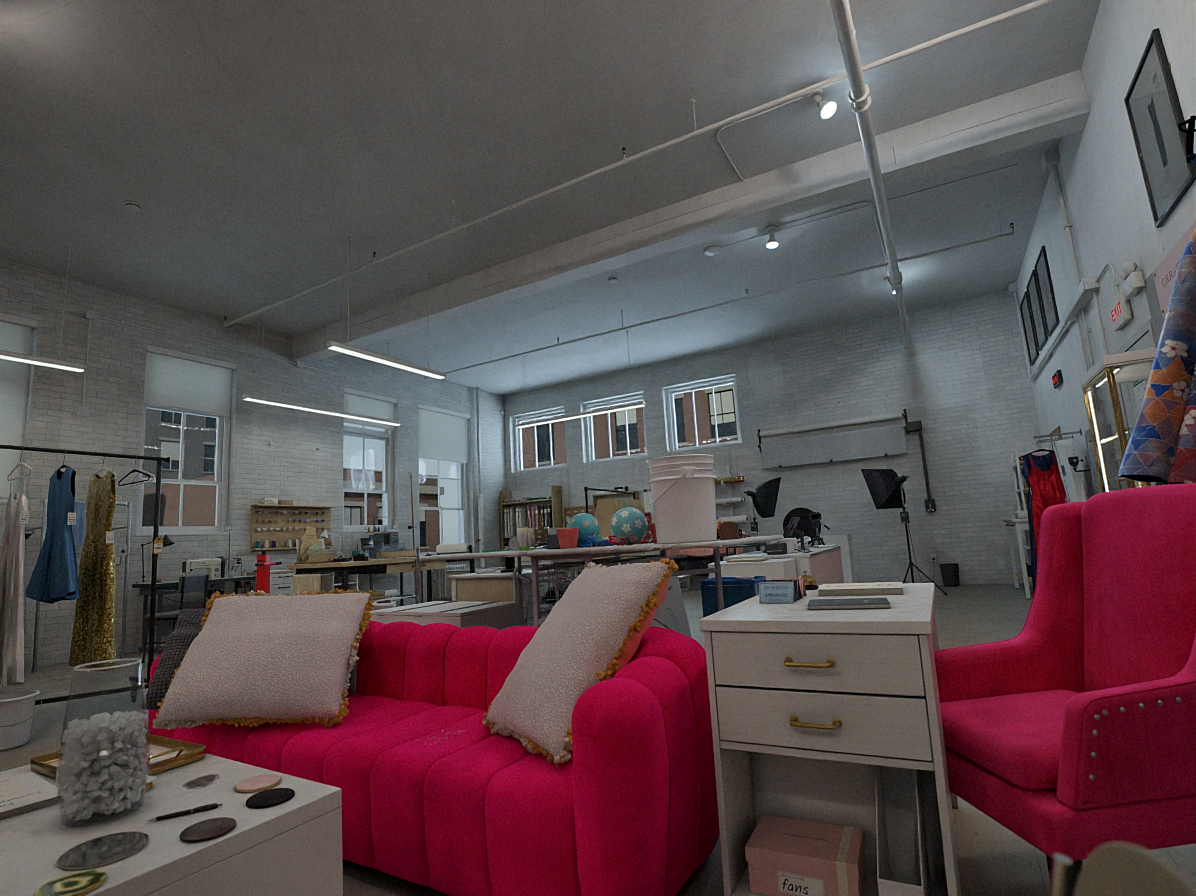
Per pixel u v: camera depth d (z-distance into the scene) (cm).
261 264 652.8
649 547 246.0
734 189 554.8
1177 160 301.6
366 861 173.5
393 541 926.5
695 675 167.9
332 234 601.5
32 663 577.8
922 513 883.6
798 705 144.2
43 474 605.8
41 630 587.7
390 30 366.1
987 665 169.2
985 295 871.1
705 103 448.2
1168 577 143.7
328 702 204.8
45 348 619.8
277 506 821.2
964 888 152.8
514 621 345.1
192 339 752.4
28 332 612.0
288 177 504.6
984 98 455.1
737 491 1027.3
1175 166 305.0
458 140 473.4
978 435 857.8
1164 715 119.3
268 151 469.7
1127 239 393.1
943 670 169.1
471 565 658.0
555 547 297.6
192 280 678.0
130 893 100.2
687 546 237.9
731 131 482.0
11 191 490.7
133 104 408.3
